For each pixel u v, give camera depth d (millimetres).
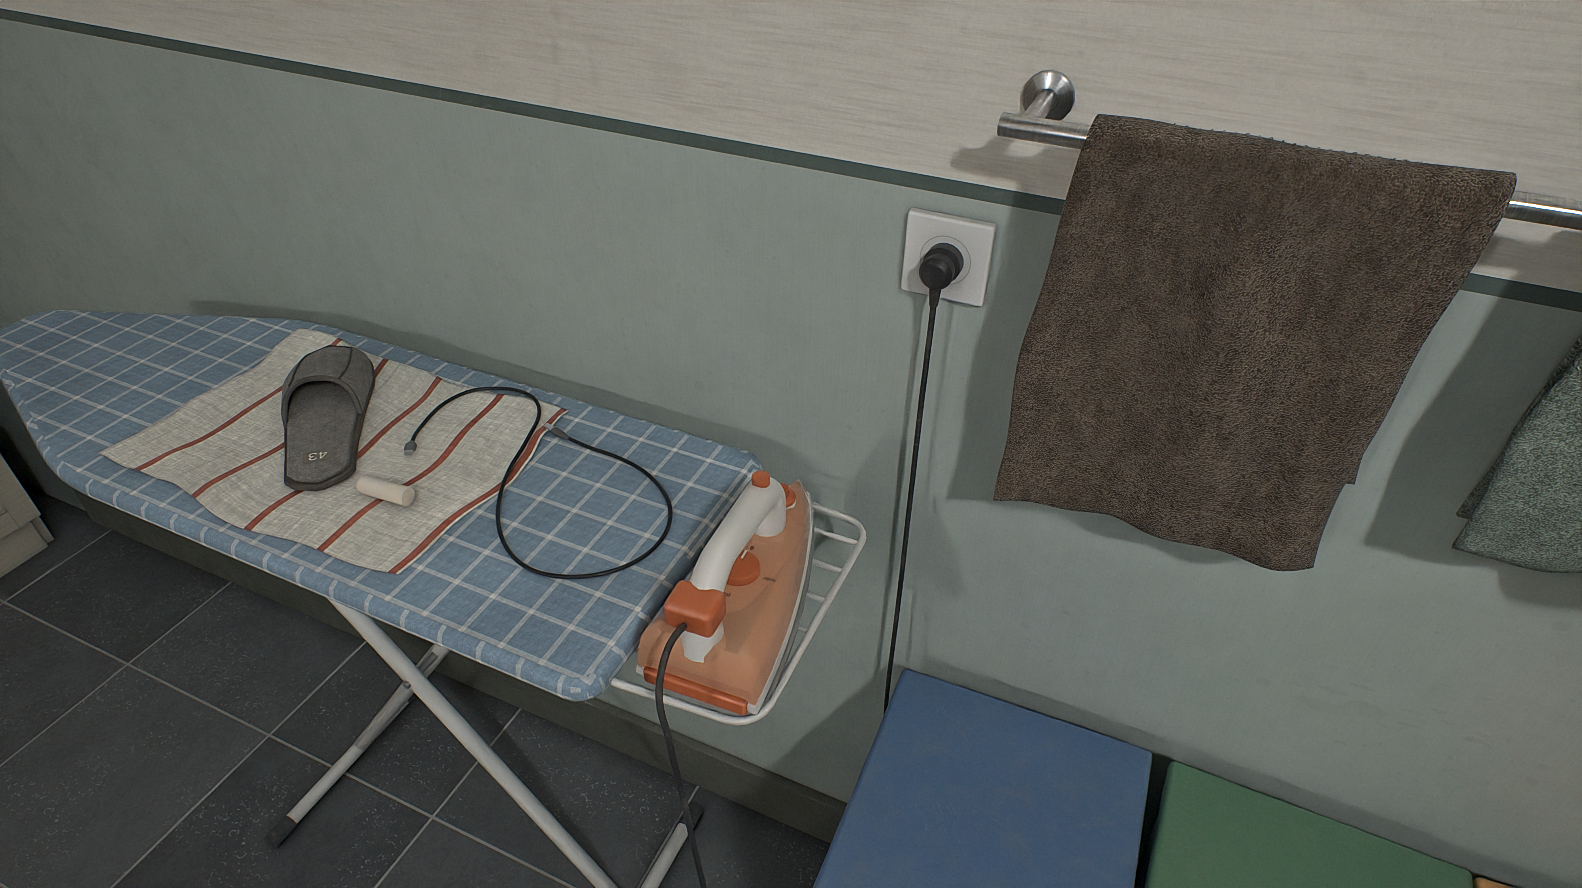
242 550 952
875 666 1316
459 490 1020
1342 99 691
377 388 1169
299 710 1836
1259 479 793
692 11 867
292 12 1075
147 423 1111
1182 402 771
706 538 970
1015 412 848
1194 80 725
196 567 2134
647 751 1718
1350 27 664
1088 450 854
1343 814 1101
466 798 1691
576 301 1150
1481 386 765
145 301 1587
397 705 1544
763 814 1669
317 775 1726
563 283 1142
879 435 1068
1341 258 667
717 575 766
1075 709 1193
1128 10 717
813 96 865
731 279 1029
